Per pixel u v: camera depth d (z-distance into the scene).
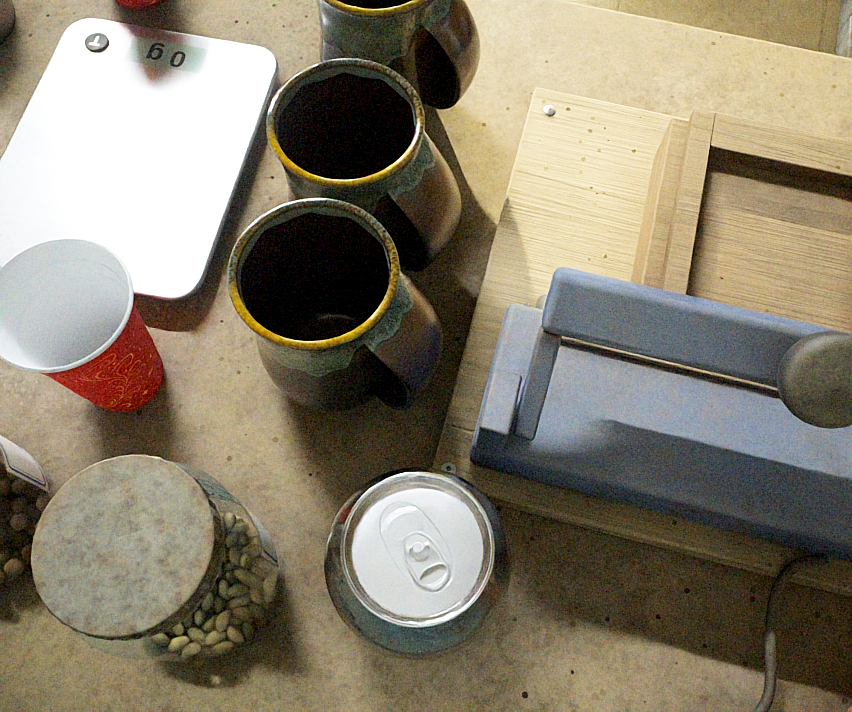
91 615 0.324
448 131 0.599
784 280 0.483
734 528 0.457
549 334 0.406
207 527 0.337
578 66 0.623
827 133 0.600
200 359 0.530
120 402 0.493
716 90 0.615
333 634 0.465
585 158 0.569
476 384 0.504
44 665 0.458
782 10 1.762
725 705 0.452
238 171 0.564
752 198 0.505
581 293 0.392
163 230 0.545
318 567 0.480
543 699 0.453
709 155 0.513
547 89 0.614
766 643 0.446
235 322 0.540
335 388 0.457
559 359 0.468
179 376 0.525
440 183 0.472
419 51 0.524
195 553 0.333
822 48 1.723
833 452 0.447
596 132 0.577
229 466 0.503
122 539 0.335
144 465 0.347
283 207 0.425
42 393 0.520
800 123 0.603
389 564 0.335
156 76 0.595
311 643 0.463
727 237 0.494
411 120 0.465
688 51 0.629
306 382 0.451
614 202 0.555
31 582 0.476
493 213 0.573
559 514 0.475
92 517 0.339
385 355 0.424
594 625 0.468
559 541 0.486
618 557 0.482
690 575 0.479
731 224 0.498
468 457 0.487
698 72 0.621
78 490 0.343
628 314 0.391
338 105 0.490
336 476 0.500
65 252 0.445
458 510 0.344
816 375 0.350
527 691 0.454
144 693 0.453
